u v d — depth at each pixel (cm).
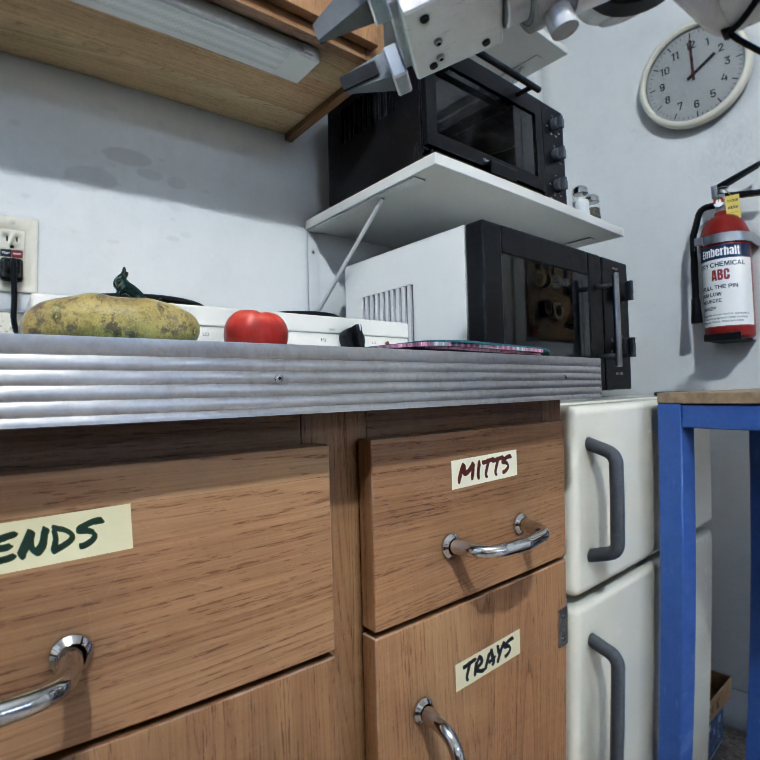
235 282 94.6
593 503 63.6
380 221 100.4
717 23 58.0
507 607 45.8
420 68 36.1
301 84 84.7
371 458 36.6
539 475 49.5
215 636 28.9
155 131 85.9
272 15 66.7
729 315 112.6
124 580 25.9
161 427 29.3
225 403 26.9
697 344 128.6
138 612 26.3
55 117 76.1
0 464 24.3
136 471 26.6
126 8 61.6
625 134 142.4
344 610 36.9
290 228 102.4
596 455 64.3
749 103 117.5
